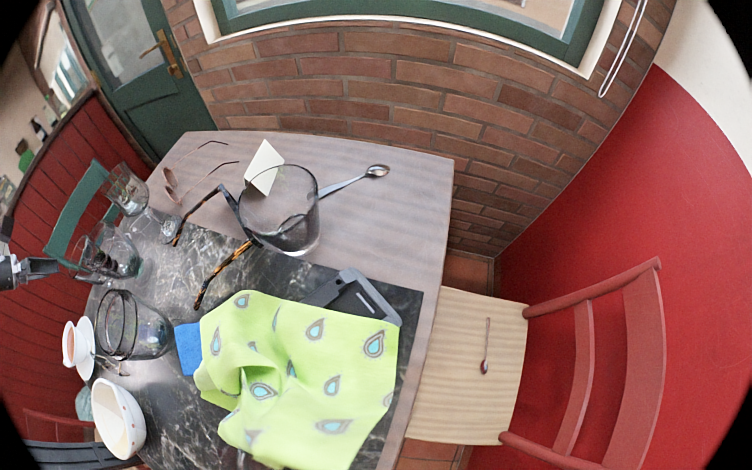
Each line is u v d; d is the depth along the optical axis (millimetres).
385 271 303
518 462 349
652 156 216
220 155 428
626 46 160
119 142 810
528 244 777
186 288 283
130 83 507
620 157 322
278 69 491
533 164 555
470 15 320
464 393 445
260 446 81
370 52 422
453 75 422
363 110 575
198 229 334
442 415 422
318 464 82
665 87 128
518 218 782
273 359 231
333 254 315
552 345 477
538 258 685
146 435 141
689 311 101
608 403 206
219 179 392
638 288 208
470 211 835
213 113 662
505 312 538
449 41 355
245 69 493
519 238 863
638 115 237
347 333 226
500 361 476
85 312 231
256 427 97
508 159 576
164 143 916
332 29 381
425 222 338
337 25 369
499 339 504
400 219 341
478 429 394
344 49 425
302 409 133
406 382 235
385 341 222
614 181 349
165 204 369
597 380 268
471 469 526
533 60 318
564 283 509
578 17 205
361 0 344
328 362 208
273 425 101
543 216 697
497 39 314
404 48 395
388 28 361
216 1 320
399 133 617
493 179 665
